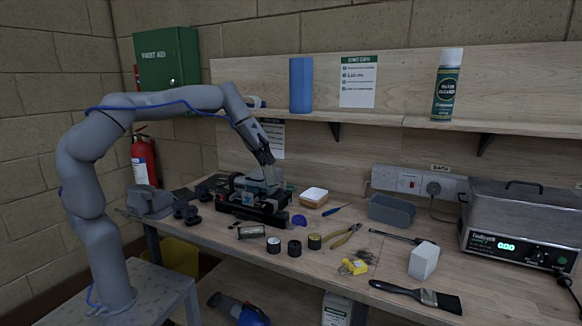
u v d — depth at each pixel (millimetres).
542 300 661
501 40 887
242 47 1361
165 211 1115
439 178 1031
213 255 1952
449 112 900
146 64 1513
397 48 1039
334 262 816
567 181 891
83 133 630
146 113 745
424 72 1000
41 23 1448
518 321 606
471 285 714
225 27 1375
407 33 1010
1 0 1295
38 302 1598
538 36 842
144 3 1592
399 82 1050
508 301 661
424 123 900
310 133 1294
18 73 1398
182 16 1486
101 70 1756
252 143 903
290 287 1533
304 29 1188
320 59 1171
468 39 928
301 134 1318
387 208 999
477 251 811
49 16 1475
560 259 712
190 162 1787
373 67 1079
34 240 1557
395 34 1028
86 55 1665
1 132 1368
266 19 1258
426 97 1020
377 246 888
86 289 946
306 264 810
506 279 732
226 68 1417
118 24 1751
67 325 806
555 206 696
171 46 1386
